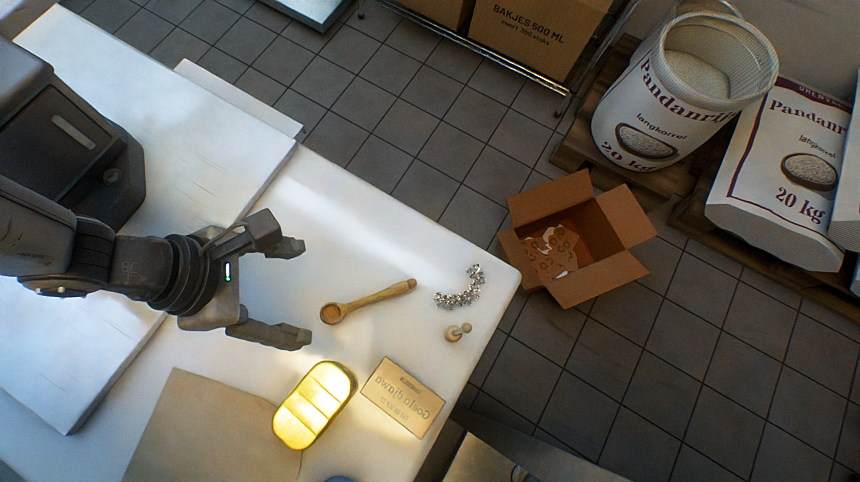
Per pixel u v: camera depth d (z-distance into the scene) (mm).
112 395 548
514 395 1351
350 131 1670
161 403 544
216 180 632
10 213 211
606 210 1346
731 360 1393
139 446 528
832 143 1338
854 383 1373
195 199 622
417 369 563
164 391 549
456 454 760
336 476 506
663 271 1492
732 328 1428
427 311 589
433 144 1654
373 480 519
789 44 1460
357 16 1868
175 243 352
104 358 546
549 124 1691
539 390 1356
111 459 524
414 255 616
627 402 1346
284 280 602
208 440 531
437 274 607
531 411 1335
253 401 546
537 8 1366
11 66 438
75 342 552
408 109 1707
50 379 537
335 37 1828
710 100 1087
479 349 574
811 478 1282
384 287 600
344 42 1819
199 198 622
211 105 676
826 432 1324
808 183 1272
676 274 1489
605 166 1472
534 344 1405
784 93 1432
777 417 1336
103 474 519
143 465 521
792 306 1455
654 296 1461
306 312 587
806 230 1222
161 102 678
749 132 1377
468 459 757
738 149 1364
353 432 537
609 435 1314
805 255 1270
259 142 654
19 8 469
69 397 530
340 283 601
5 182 210
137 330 558
